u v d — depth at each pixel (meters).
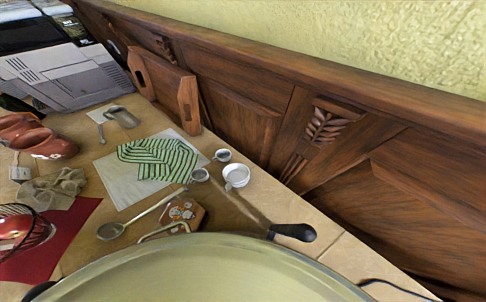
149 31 0.525
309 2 0.200
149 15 0.456
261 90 0.342
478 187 0.190
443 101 0.158
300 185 0.552
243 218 0.497
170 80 0.632
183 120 0.603
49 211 0.540
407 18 0.156
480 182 0.186
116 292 0.145
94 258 0.448
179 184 0.582
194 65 0.473
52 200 0.539
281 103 0.327
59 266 0.440
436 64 0.163
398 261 0.454
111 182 0.599
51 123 0.842
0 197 0.582
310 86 0.238
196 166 0.627
